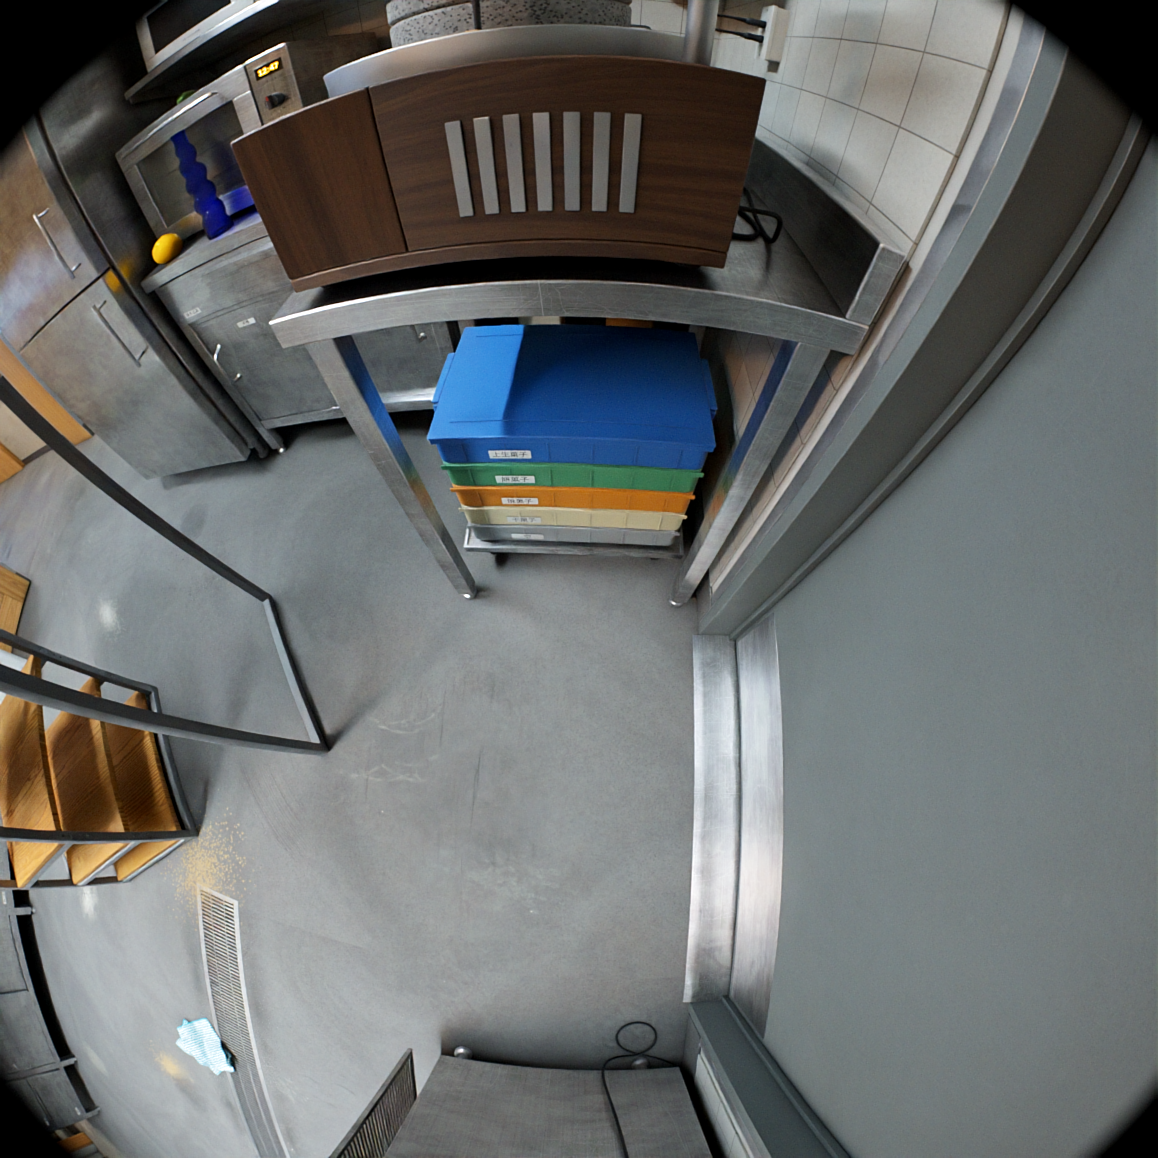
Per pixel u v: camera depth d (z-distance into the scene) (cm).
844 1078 29.4
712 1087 49.0
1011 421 24.1
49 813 39.4
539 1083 55.6
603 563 110.4
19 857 32.9
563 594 107.5
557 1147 36.6
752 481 57.6
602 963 78.7
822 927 48.2
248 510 116.8
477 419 66.0
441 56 12.6
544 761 94.3
